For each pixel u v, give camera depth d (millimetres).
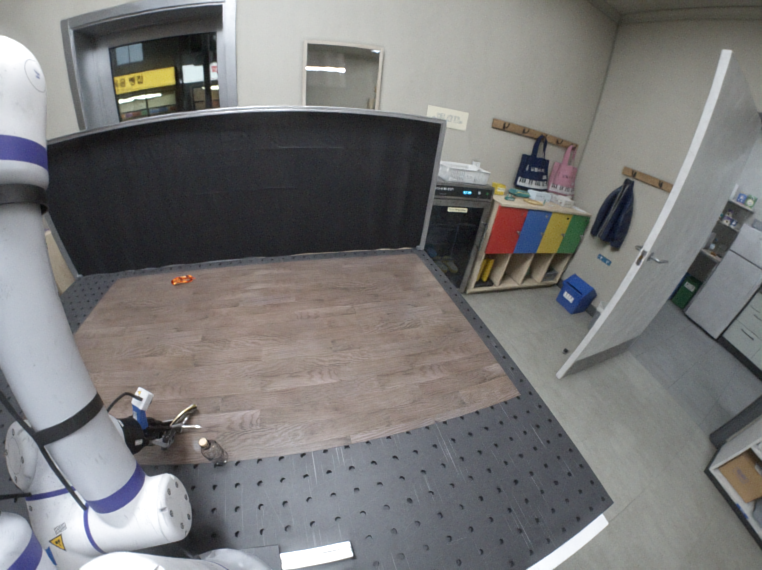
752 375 1575
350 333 839
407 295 1038
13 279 128
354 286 1053
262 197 1016
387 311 947
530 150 1991
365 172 1085
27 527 101
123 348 641
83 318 697
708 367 1700
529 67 1538
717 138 655
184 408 543
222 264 1093
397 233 1310
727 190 929
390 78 1447
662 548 656
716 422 1195
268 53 1179
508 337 1921
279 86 1318
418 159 1110
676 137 1249
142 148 733
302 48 1213
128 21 813
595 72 1613
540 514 423
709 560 522
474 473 507
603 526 381
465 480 494
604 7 1222
